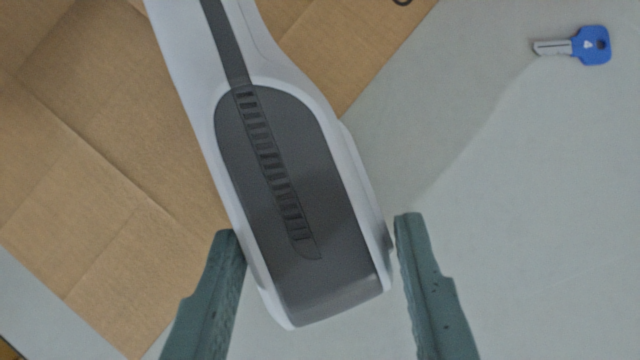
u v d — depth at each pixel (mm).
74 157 203
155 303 200
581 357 200
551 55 207
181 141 203
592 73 207
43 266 201
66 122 204
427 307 112
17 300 204
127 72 205
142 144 203
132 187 202
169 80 204
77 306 200
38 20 206
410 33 205
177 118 203
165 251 201
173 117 204
